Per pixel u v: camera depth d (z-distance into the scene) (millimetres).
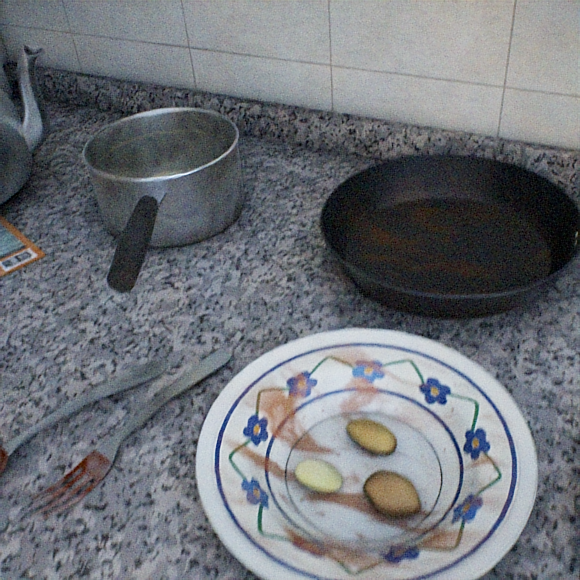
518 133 732
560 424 494
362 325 590
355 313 603
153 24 872
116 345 592
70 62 981
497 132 743
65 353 589
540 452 476
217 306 624
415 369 502
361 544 421
